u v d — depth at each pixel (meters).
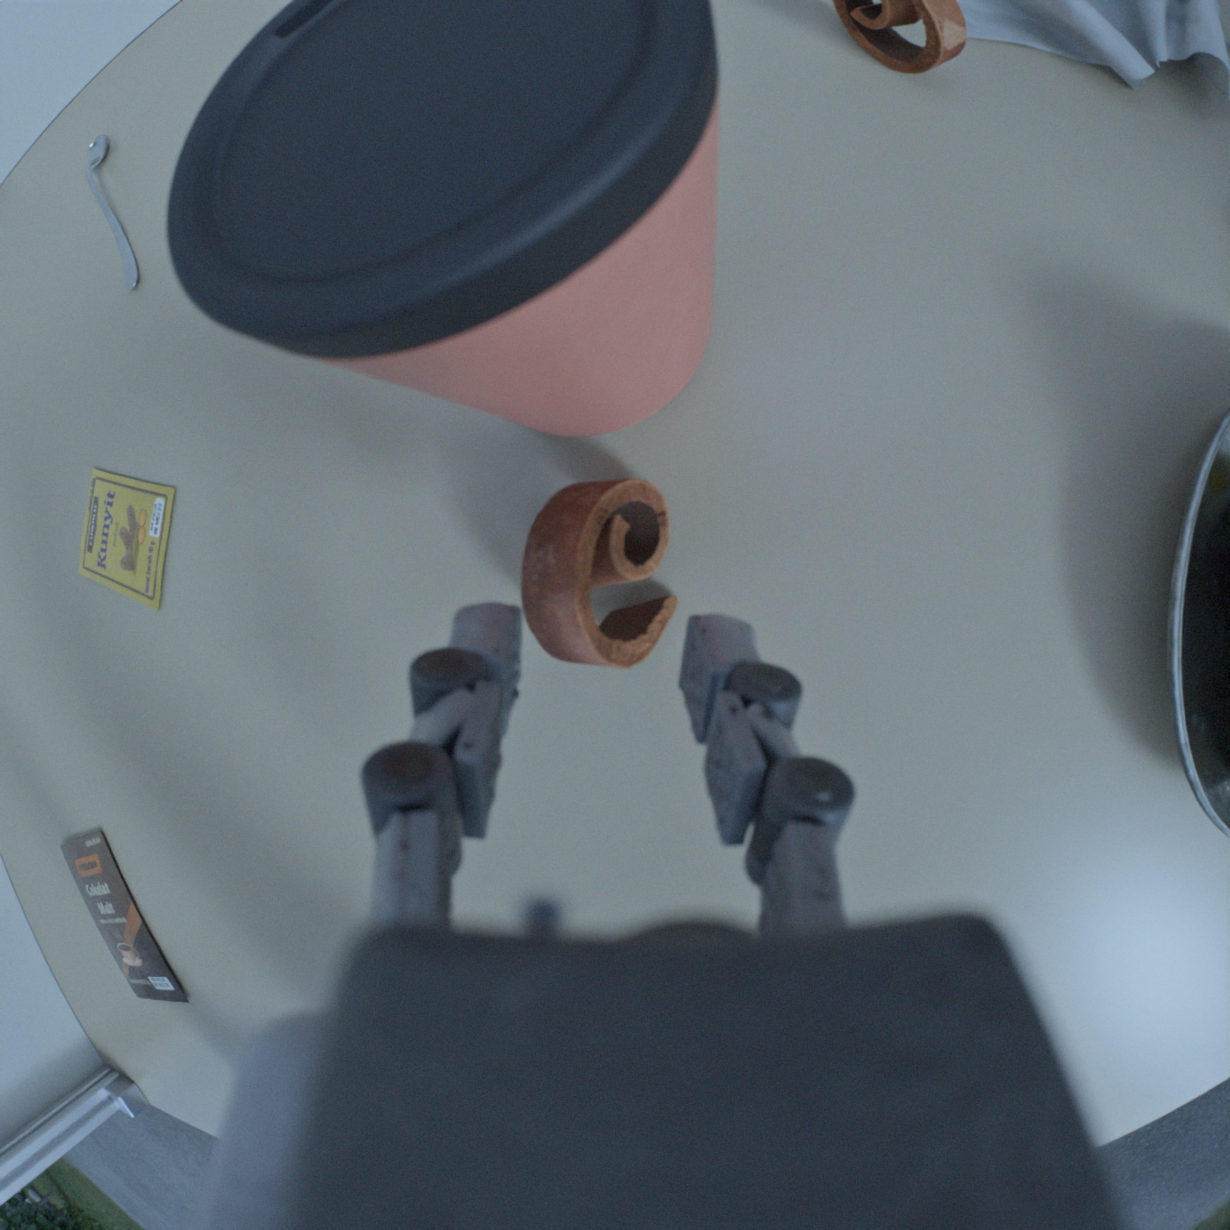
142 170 0.220
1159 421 0.148
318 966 0.236
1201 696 0.145
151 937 0.264
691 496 0.185
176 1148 1.620
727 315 0.176
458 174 0.062
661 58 0.051
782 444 0.178
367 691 0.213
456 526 0.200
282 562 0.215
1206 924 0.156
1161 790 0.160
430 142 0.062
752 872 0.088
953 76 0.145
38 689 0.268
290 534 0.213
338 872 0.226
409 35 0.061
